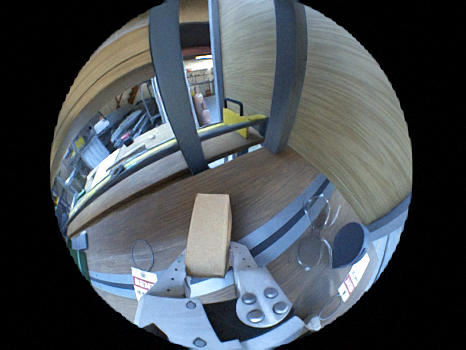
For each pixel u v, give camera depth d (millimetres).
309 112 205
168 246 110
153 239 113
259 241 116
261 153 228
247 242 117
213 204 83
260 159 215
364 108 66
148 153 320
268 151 232
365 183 113
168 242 114
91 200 112
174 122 133
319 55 80
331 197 143
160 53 52
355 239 51
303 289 57
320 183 166
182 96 112
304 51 62
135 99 3156
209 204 83
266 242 115
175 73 84
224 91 525
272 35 117
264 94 309
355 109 89
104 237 84
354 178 144
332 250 82
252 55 230
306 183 170
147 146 397
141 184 228
